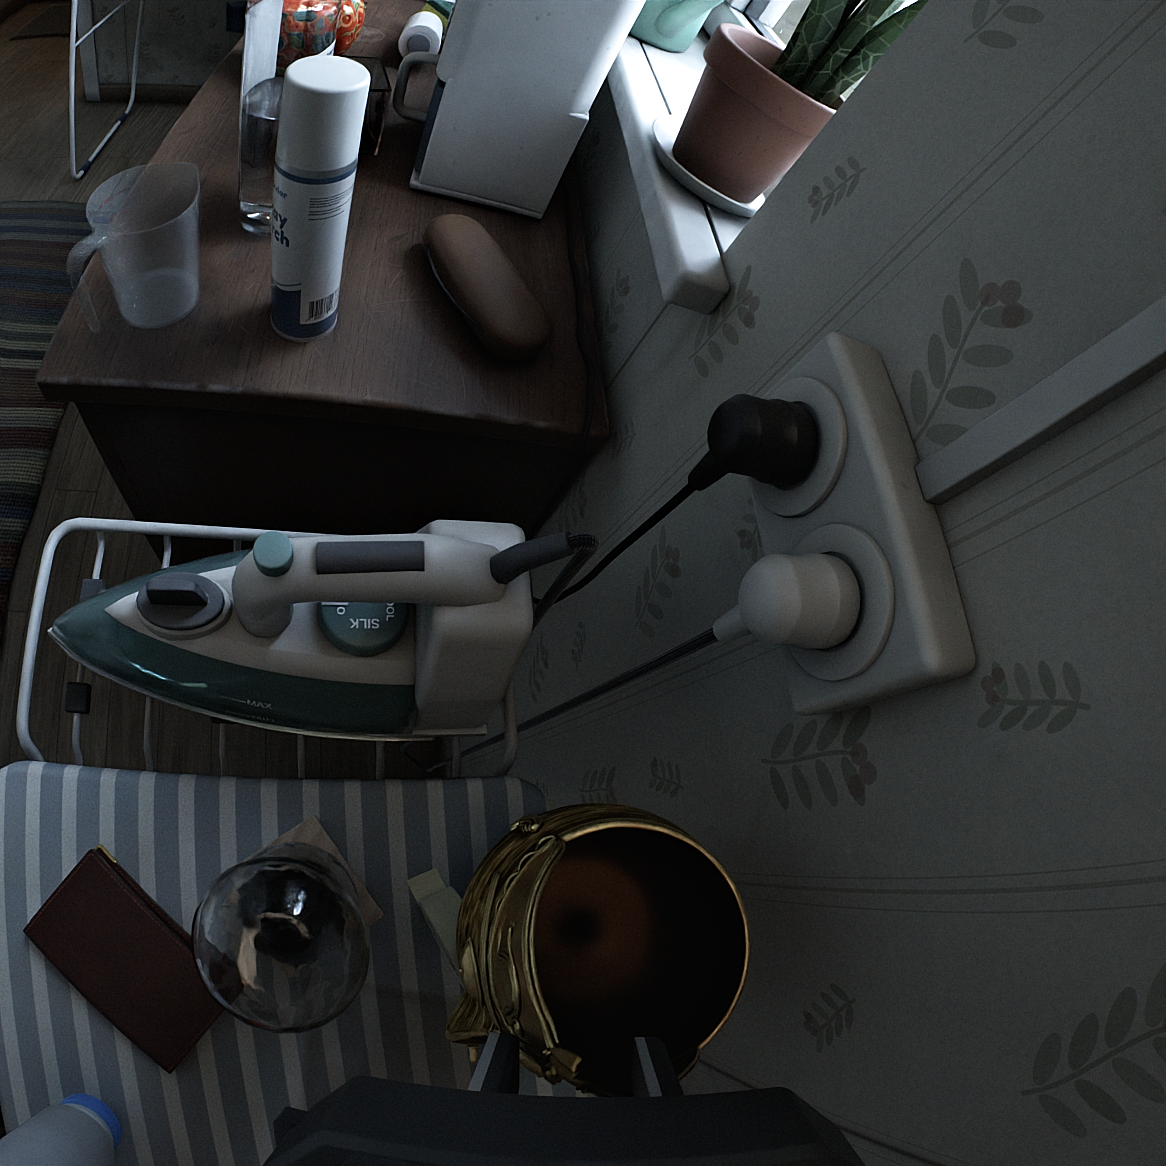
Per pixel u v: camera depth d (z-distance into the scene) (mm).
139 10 1051
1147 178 125
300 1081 235
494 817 339
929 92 205
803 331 297
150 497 489
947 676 194
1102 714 151
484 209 525
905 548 202
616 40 372
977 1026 167
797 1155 74
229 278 388
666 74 480
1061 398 160
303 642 274
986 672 195
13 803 222
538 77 398
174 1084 204
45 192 1136
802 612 203
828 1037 234
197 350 359
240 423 417
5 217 1050
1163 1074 98
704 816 354
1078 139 145
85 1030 194
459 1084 267
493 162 474
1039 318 174
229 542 600
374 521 599
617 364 512
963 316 206
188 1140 193
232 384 363
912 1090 183
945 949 190
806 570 208
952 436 214
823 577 211
